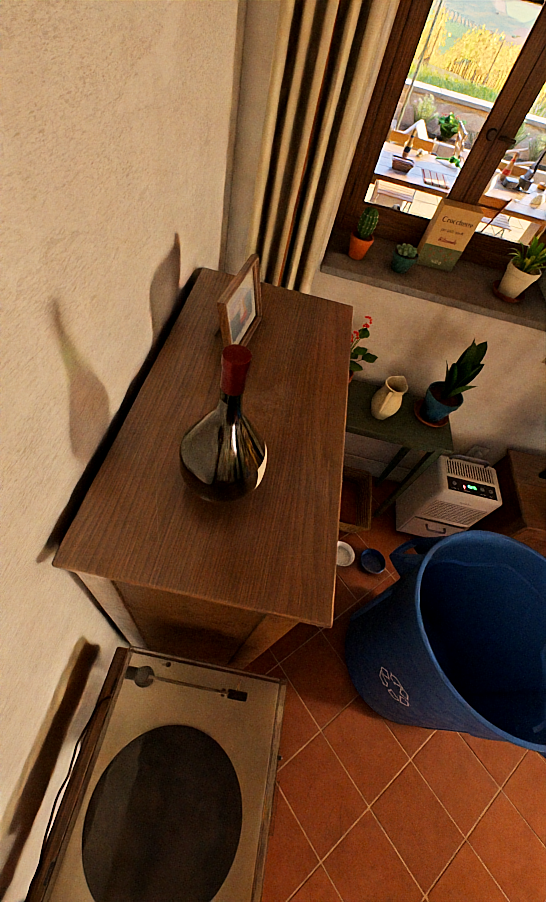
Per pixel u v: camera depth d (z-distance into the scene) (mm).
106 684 893
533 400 1724
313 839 1403
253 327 900
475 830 1498
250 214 1299
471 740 1667
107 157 480
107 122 462
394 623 1287
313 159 1088
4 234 345
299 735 1572
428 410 1619
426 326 1521
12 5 297
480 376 1668
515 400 1741
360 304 1493
